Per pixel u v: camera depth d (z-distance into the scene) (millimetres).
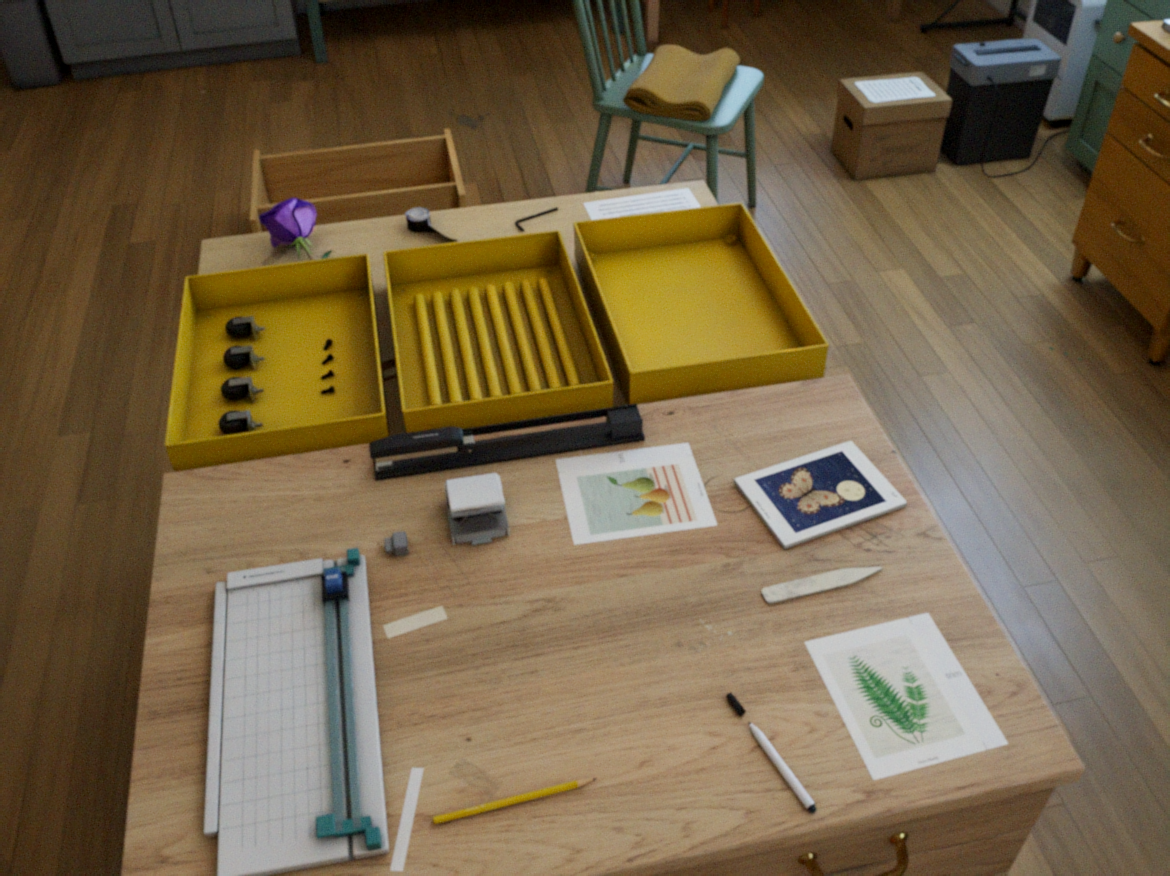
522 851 1029
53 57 4172
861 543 1314
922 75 3564
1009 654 1189
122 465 2598
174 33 4160
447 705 1152
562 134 3827
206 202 3517
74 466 2598
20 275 3220
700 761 1098
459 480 1340
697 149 3372
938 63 4253
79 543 2411
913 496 1372
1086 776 1953
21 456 2626
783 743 1112
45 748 2022
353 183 3373
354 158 3319
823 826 1044
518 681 1173
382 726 1133
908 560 1293
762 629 1221
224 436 1485
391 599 1259
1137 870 1818
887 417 2693
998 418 2685
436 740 1120
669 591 1263
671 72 3024
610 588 1268
